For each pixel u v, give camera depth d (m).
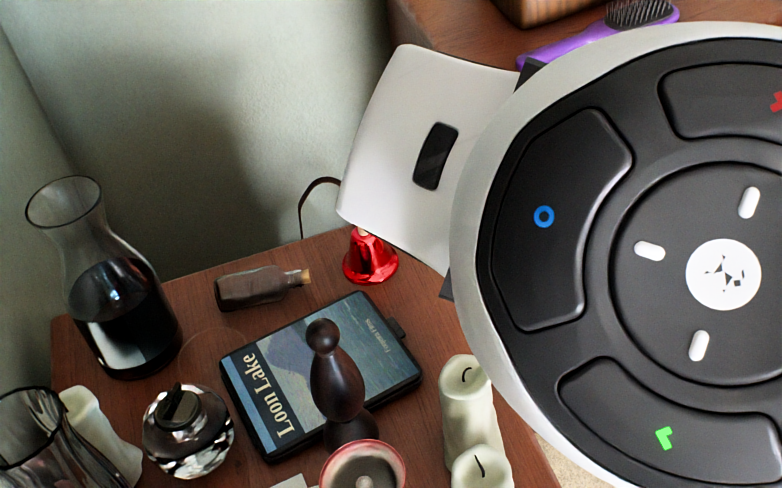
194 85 1.409
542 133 0.131
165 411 0.709
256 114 1.485
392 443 0.757
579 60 0.136
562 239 0.124
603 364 0.122
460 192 0.153
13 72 1.228
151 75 1.372
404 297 0.880
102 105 1.379
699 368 0.118
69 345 0.888
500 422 0.759
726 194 0.117
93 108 1.378
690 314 0.119
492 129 0.150
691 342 0.119
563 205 0.125
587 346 0.123
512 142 0.138
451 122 0.267
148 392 0.831
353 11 1.412
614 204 0.121
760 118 0.115
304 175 1.608
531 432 0.750
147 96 1.394
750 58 0.118
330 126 1.552
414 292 0.883
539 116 0.132
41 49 1.286
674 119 0.119
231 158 1.529
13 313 0.906
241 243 1.671
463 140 0.265
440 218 0.267
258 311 0.890
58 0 1.246
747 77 0.117
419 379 0.792
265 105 1.478
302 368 0.809
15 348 0.879
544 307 0.125
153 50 1.345
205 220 1.604
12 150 1.097
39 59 1.295
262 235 1.674
